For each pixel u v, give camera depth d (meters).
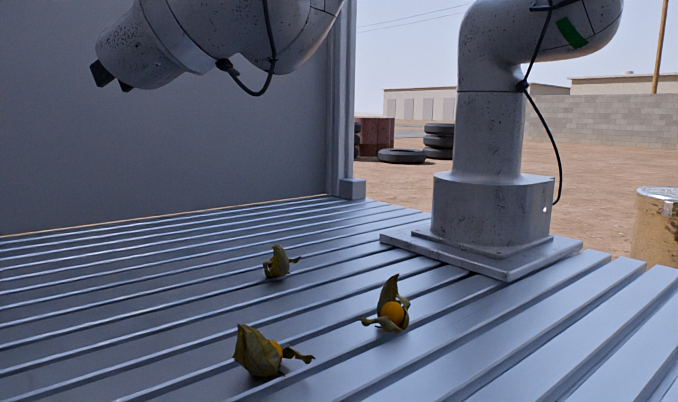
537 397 0.248
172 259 0.474
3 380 0.252
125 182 0.632
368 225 0.636
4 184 0.539
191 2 0.295
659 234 1.991
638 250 2.105
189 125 0.680
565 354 0.294
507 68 0.484
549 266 0.491
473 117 0.486
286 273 0.424
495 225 0.475
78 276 0.418
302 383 0.258
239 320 0.336
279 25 0.320
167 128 0.659
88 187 0.601
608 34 0.395
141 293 0.384
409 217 0.690
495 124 0.476
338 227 0.624
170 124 0.661
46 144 0.561
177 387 0.260
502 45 0.455
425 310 0.360
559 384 0.262
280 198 0.811
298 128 0.813
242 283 0.410
